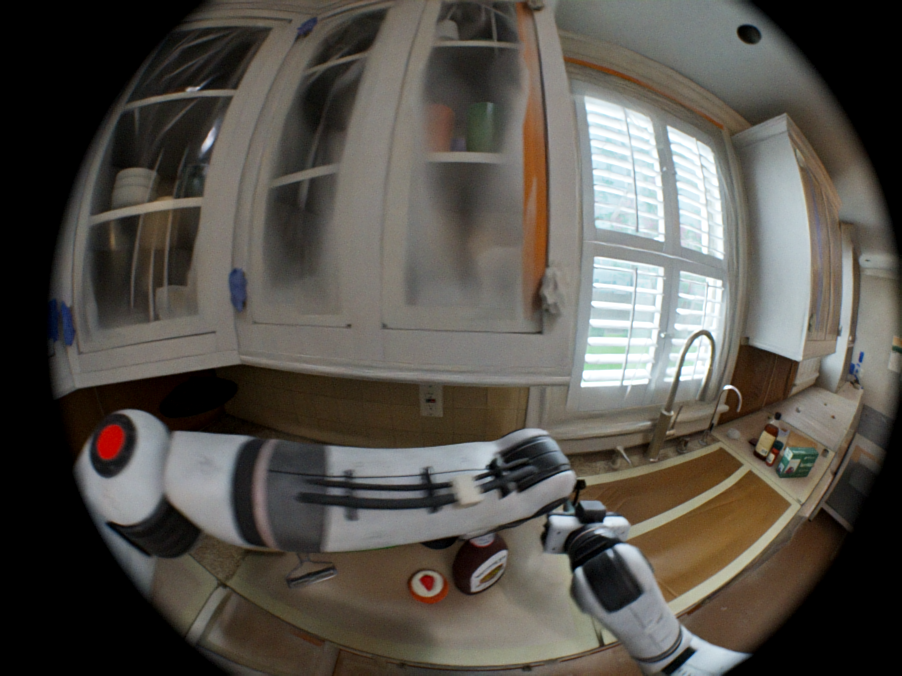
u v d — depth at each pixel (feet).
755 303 2.110
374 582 0.980
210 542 0.662
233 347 1.114
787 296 1.514
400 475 0.409
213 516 0.172
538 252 1.130
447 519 0.395
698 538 1.048
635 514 1.574
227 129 0.728
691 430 2.518
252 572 0.661
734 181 1.831
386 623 0.689
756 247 1.974
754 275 2.089
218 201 0.864
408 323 1.187
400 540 0.351
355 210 1.043
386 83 0.891
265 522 0.231
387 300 1.166
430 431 2.434
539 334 1.187
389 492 0.373
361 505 0.313
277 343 1.164
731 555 0.672
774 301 1.752
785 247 1.441
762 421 2.245
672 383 2.087
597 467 2.254
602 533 0.627
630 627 0.279
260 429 2.355
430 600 0.839
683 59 1.087
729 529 0.940
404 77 0.918
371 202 1.038
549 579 1.071
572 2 0.886
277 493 0.269
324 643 0.939
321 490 0.316
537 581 1.067
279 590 0.643
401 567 1.148
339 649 1.043
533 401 2.348
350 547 0.305
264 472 0.282
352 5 0.636
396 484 0.390
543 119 0.988
